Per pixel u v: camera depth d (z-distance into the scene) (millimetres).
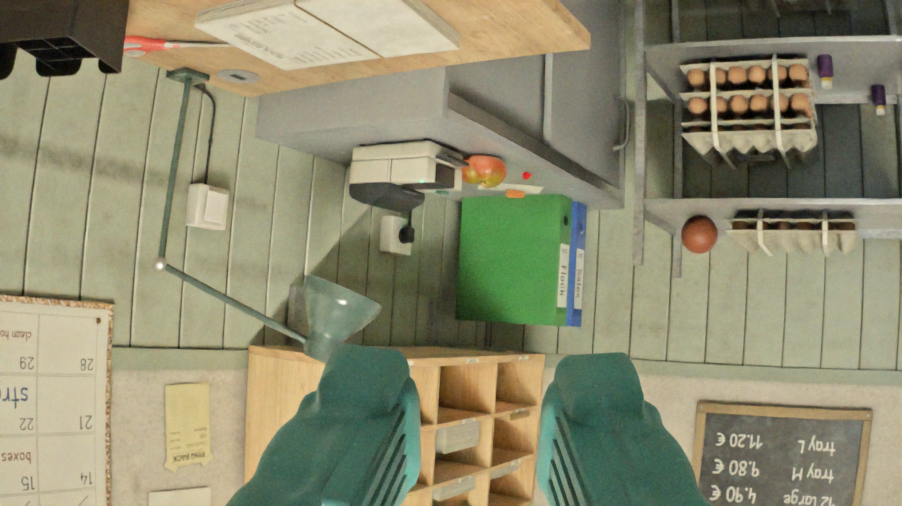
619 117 1970
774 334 1755
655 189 1968
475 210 1923
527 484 1853
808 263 1725
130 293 1135
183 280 1117
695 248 1592
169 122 1198
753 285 1798
